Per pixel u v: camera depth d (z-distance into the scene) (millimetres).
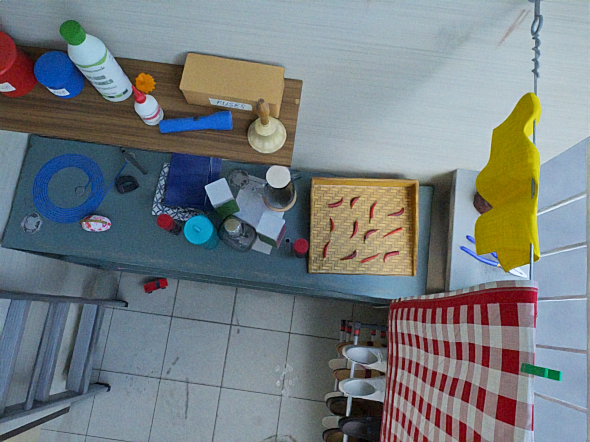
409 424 963
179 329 2255
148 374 2209
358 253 1481
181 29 871
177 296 2289
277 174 1305
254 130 930
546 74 854
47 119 972
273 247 1489
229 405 2180
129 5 819
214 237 1352
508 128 669
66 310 1794
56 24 912
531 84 893
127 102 981
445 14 731
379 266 1473
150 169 1544
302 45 868
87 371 1949
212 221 1507
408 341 1066
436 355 870
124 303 2199
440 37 789
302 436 2152
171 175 1497
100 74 869
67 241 1491
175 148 959
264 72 920
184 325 2259
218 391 2194
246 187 1531
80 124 970
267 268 1474
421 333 959
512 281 588
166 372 2211
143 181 1535
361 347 1652
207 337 2247
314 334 2252
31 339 1774
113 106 979
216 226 1503
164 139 963
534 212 586
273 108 930
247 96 909
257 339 2246
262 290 2200
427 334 918
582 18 698
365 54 869
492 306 628
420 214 1514
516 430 542
